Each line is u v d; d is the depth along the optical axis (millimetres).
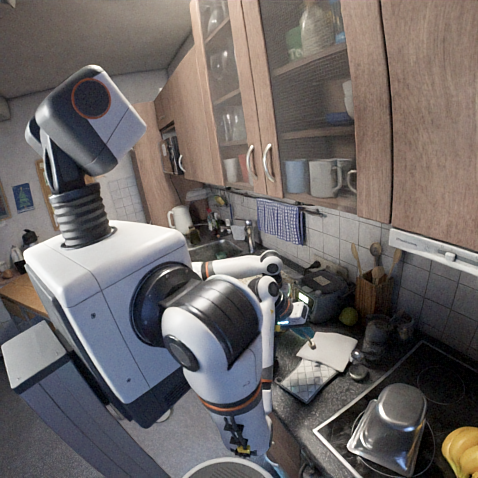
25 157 2080
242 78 748
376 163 451
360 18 353
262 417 356
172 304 268
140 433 1410
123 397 278
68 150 278
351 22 371
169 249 321
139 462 380
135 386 290
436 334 740
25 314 1383
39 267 281
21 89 1742
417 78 320
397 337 710
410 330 755
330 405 624
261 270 773
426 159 360
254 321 268
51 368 263
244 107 794
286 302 601
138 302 280
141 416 300
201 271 788
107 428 329
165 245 317
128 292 277
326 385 690
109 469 326
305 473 641
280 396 682
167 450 1295
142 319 274
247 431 335
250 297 275
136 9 1185
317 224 1167
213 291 263
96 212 335
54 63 1524
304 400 640
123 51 1758
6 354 274
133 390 288
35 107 1984
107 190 2617
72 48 1406
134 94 2448
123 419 1513
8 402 1570
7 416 1454
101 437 321
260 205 1488
